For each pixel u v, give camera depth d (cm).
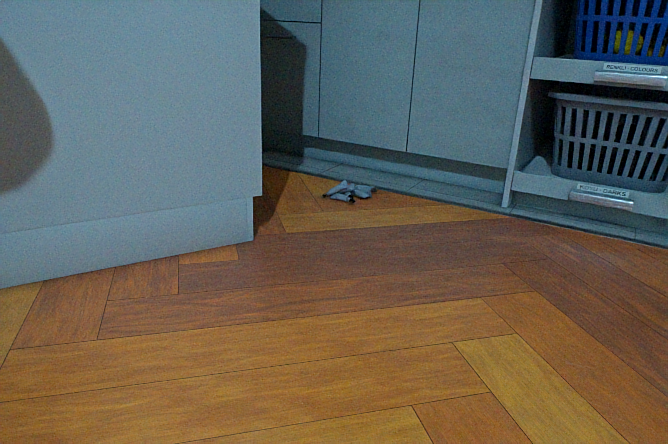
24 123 95.5
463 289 110.0
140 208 112.0
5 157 95.7
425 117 169.3
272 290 106.6
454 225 143.7
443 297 106.5
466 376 83.3
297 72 188.1
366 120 180.2
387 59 169.7
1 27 88.9
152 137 108.2
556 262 124.0
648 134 139.3
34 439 67.9
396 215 149.2
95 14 95.4
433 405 76.8
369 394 78.5
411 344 90.9
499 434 71.8
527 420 74.6
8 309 96.2
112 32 97.8
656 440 71.8
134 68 101.9
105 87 100.4
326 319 97.3
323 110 187.6
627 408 77.6
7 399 74.5
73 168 102.4
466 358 87.7
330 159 200.7
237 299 102.7
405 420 73.7
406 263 120.5
